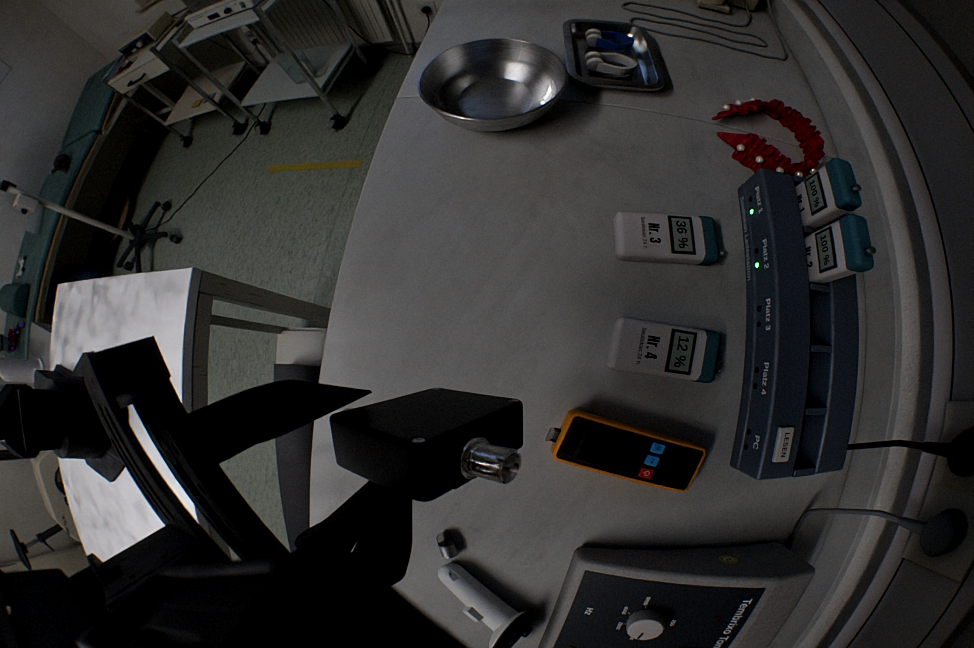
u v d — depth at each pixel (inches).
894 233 10.44
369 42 52.27
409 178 14.53
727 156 13.73
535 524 11.76
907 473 7.54
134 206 60.40
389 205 14.37
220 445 3.37
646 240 12.39
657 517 11.42
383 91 58.11
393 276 13.80
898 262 10.28
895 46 5.65
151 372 3.05
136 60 32.67
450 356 13.10
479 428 5.76
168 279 13.32
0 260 30.03
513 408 6.77
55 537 31.65
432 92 14.10
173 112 52.41
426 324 13.37
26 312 30.82
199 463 3.07
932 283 6.96
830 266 9.19
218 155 59.49
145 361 3.03
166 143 63.19
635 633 7.93
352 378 13.22
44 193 36.31
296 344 44.41
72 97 36.28
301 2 40.22
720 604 7.78
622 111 14.46
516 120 12.82
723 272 12.88
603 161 14.04
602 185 13.85
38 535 21.13
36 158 33.49
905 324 9.71
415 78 15.68
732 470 11.48
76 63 31.58
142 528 11.18
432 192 14.32
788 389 9.69
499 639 8.86
